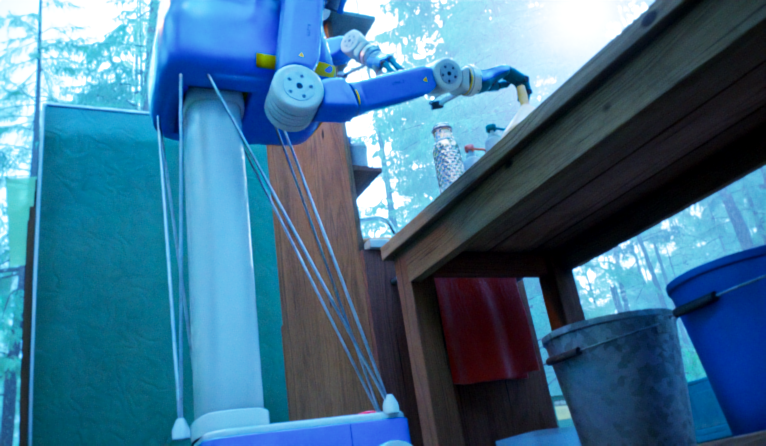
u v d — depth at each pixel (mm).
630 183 1576
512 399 1923
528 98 1539
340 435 1160
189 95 1387
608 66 1110
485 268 1837
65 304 2670
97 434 2537
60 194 2833
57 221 2784
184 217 3023
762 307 1053
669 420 1305
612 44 1102
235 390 1170
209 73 1345
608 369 1339
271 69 1386
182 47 1325
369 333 1855
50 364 2560
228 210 1300
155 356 2738
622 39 1083
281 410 2853
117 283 2792
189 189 1348
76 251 2770
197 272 1260
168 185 1468
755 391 1048
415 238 1693
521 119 1339
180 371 1141
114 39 25043
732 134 1416
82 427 2523
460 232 1509
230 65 1351
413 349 1676
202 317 1221
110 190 2930
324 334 2145
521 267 1890
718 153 1495
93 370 2621
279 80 1253
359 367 1903
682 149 1447
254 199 3197
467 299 1909
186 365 2773
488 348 1861
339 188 2086
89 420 2544
